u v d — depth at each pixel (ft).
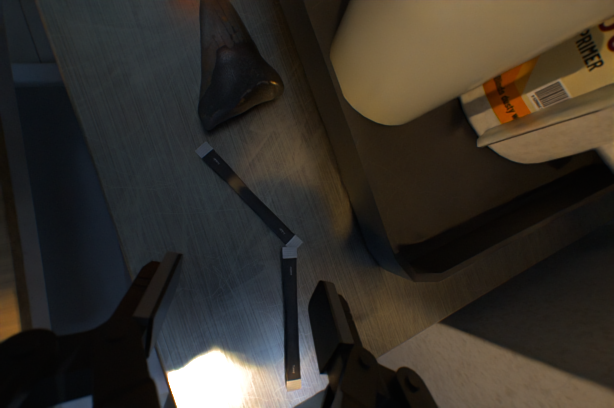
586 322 0.820
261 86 0.642
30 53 3.071
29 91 2.326
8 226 0.861
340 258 0.730
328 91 0.651
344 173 0.723
